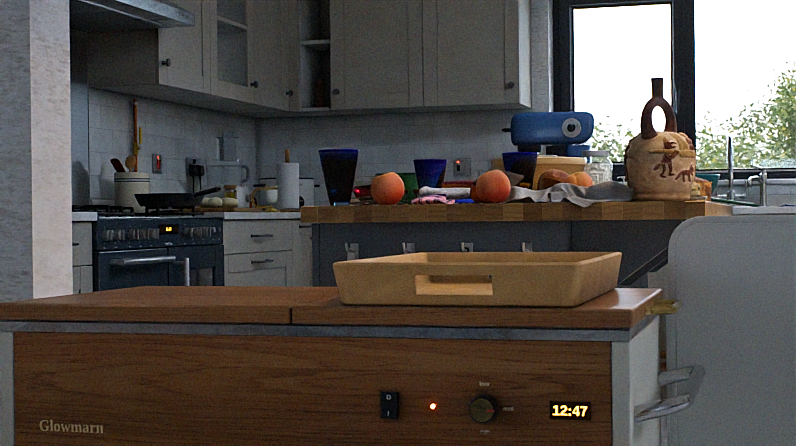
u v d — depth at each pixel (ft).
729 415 5.479
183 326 4.911
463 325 4.596
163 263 15.049
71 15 15.689
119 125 18.101
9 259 6.751
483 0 20.692
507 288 4.545
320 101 21.741
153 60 17.029
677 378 5.468
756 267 5.431
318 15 22.504
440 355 4.625
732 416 5.475
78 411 5.042
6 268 6.757
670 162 9.305
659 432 5.567
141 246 14.554
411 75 21.019
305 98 21.837
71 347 5.048
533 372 4.530
